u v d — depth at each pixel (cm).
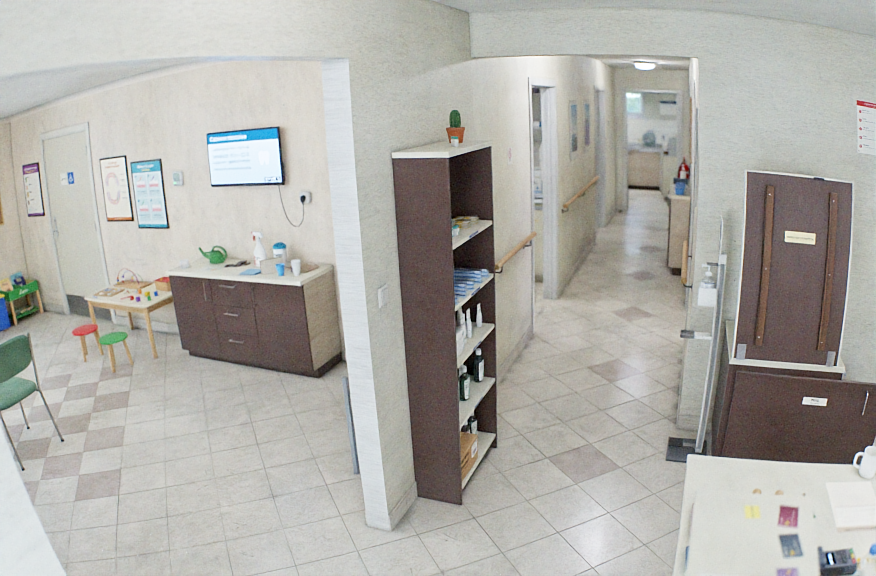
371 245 249.8
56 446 355.9
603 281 653.3
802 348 261.6
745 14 270.6
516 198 444.0
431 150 257.2
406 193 261.8
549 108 546.5
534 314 566.9
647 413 381.4
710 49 285.6
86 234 572.0
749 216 262.3
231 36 159.3
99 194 545.4
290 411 408.4
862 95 256.1
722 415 290.2
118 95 497.8
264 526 290.6
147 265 545.2
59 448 353.8
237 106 451.6
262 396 430.6
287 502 310.6
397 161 258.7
